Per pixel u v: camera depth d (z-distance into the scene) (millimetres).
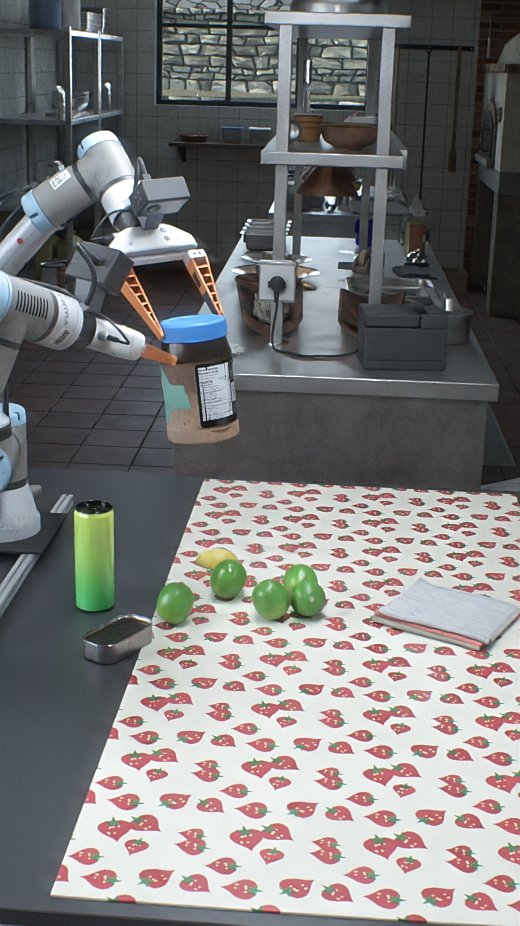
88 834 1320
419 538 2180
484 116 9086
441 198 9469
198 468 2950
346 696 1627
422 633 1801
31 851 1292
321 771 1452
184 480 2452
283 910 1209
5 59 7800
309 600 1823
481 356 3100
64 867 1264
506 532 2220
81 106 8558
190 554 2080
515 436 5695
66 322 1428
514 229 8229
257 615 1858
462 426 2884
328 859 1290
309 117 3399
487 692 1648
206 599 1908
